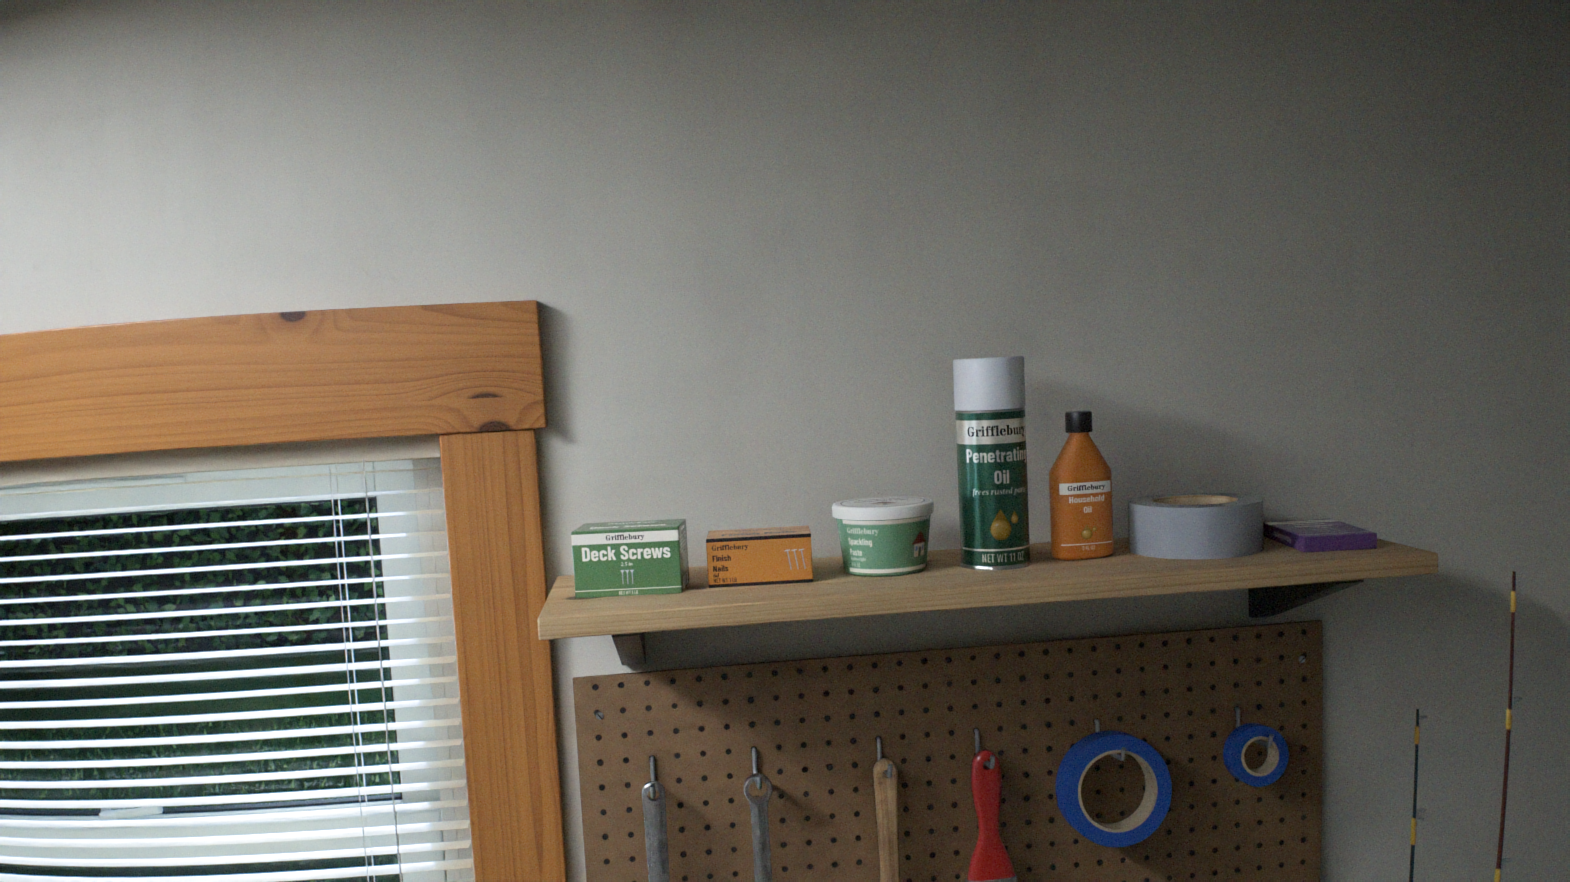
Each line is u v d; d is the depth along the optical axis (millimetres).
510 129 1236
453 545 1249
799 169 1272
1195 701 1348
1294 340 1348
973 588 1106
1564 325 1385
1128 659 1335
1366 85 1332
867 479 1309
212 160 1206
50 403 1188
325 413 1220
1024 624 1343
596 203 1252
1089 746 1281
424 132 1227
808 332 1288
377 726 1295
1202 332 1336
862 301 1291
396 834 1285
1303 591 1248
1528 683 1421
